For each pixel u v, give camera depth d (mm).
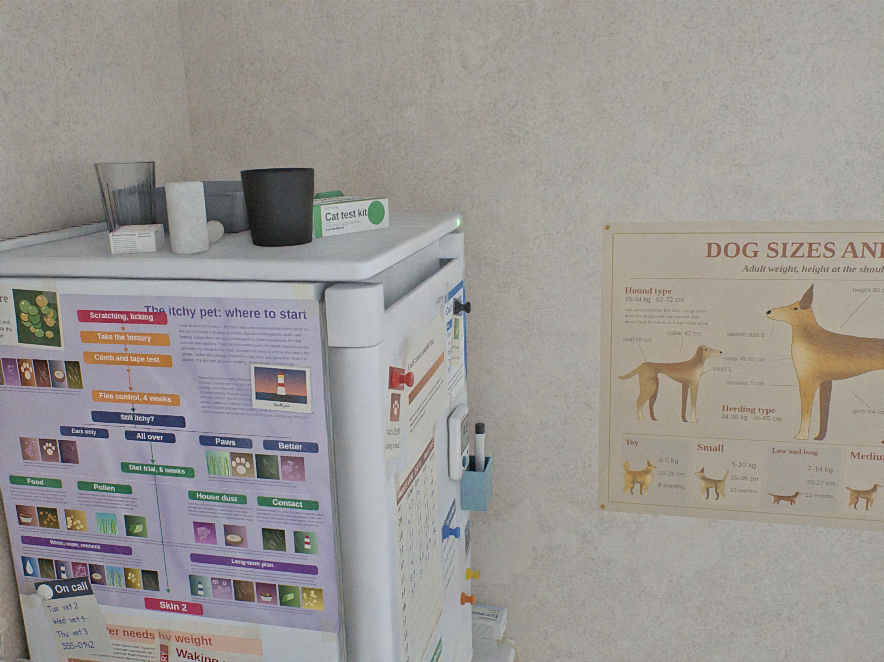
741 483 1409
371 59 1380
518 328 1435
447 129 1379
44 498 1019
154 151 1379
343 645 981
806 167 1265
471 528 1552
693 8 1248
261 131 1457
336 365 881
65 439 989
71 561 1033
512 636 1589
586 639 1553
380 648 960
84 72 1199
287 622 979
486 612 1552
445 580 1245
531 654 1589
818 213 1277
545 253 1392
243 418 923
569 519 1501
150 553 1001
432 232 1102
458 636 1362
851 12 1201
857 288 1289
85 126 1205
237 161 1481
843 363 1322
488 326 1447
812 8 1211
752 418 1377
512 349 1447
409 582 1036
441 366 1174
